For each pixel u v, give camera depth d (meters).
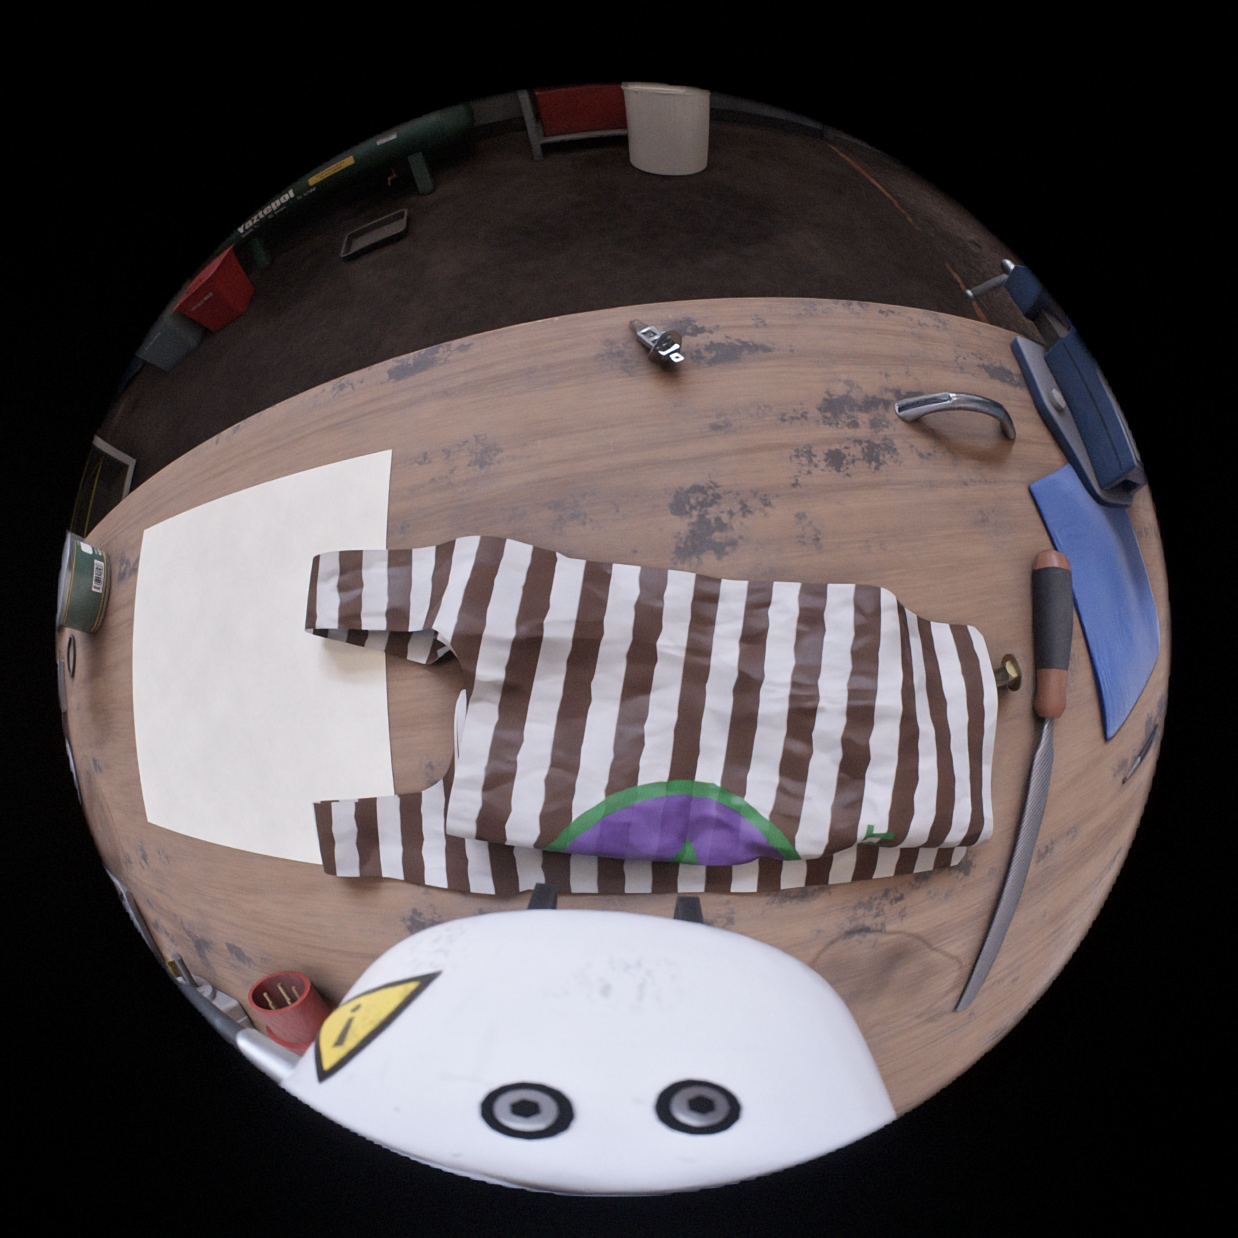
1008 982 0.222
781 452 0.273
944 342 0.276
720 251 1.263
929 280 1.225
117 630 0.294
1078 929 0.215
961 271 1.229
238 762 0.272
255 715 0.274
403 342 1.285
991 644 0.254
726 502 0.272
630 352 0.285
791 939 0.244
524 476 0.280
